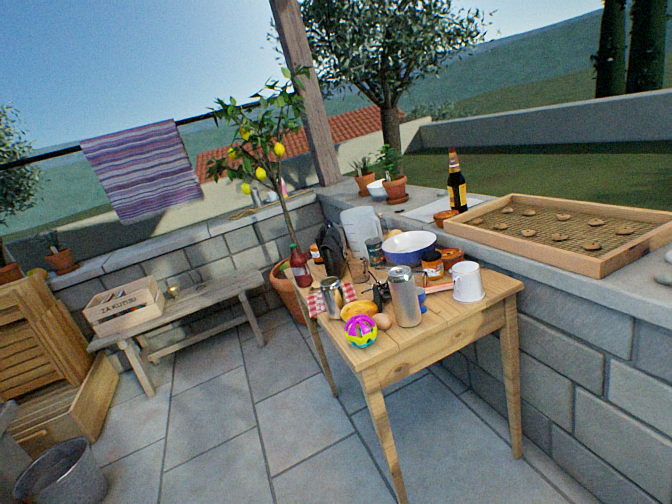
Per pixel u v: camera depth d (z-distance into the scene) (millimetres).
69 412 1809
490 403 1466
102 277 2284
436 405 1558
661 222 913
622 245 866
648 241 817
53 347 1944
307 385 1894
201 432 1775
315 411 1708
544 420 1177
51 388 2099
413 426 1490
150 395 2162
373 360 841
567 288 862
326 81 5492
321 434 1574
